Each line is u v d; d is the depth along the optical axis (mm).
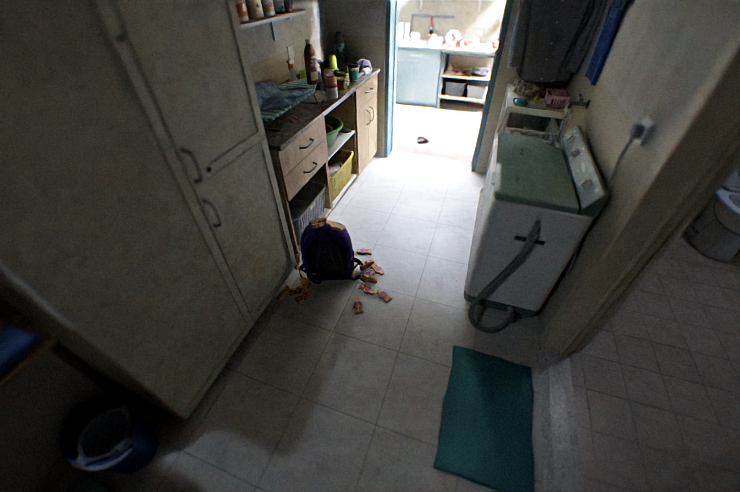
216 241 1354
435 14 4178
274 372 1639
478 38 3922
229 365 1667
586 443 1370
